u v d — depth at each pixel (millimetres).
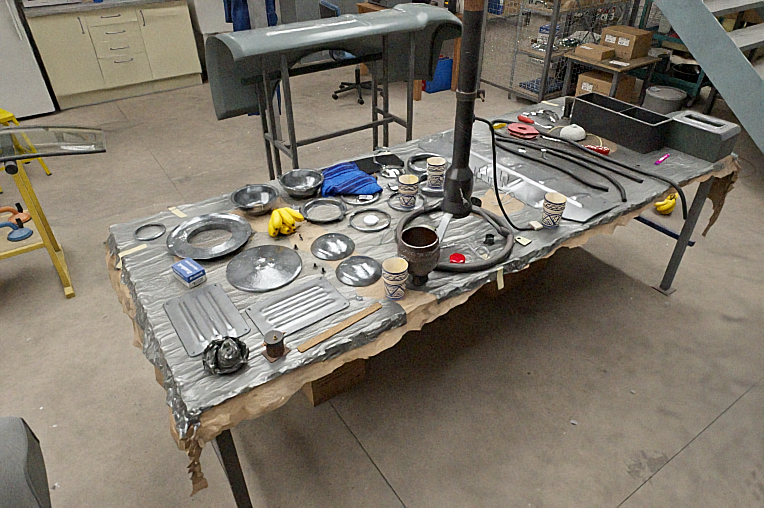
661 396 2216
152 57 5220
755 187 3723
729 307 2676
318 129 4628
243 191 1960
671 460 1971
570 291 2786
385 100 3585
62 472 1939
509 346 2457
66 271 2896
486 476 1920
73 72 4901
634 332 2531
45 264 3000
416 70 3797
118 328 2566
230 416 1246
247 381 1274
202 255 1676
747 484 1891
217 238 1787
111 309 2681
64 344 2478
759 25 3961
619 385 2265
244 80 3100
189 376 1287
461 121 1518
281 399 1299
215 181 3828
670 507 1823
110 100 5249
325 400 2199
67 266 2984
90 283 2856
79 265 2991
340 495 1863
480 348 2447
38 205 2877
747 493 1863
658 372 2324
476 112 4956
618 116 2366
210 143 4387
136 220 1883
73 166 4039
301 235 1802
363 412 2154
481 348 2447
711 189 2526
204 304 1500
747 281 2850
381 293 1546
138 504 1838
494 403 2189
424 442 2038
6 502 950
